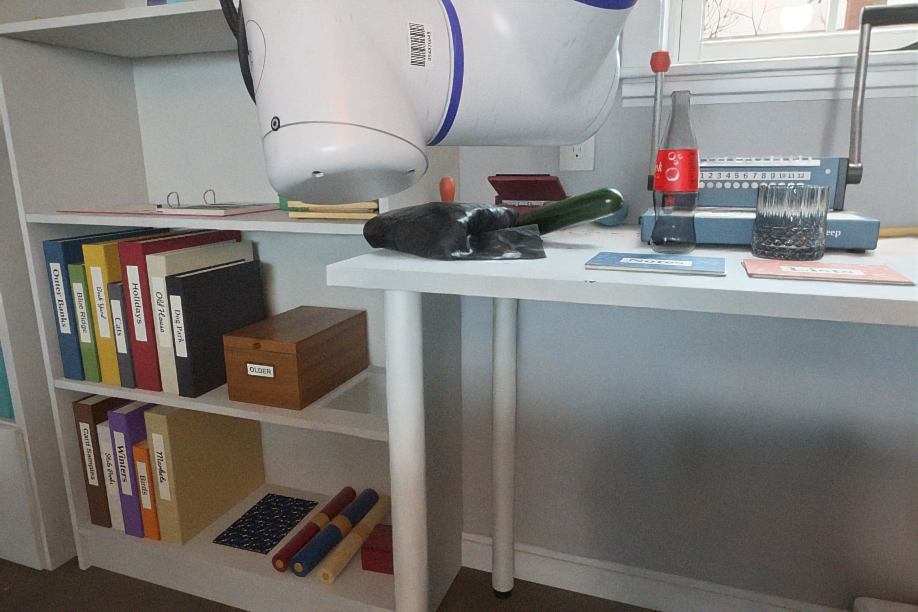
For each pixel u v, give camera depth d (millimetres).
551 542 1436
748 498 1256
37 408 1452
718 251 843
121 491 1433
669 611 1356
